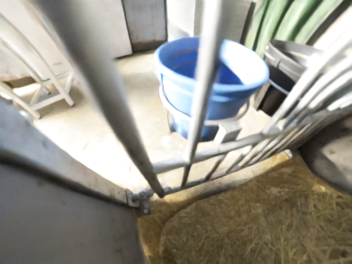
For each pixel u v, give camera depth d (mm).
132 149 166
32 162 114
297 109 261
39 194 123
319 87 201
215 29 81
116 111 111
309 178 473
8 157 95
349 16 410
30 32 874
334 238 337
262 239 360
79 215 185
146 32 1252
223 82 414
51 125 870
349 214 382
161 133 810
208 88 127
